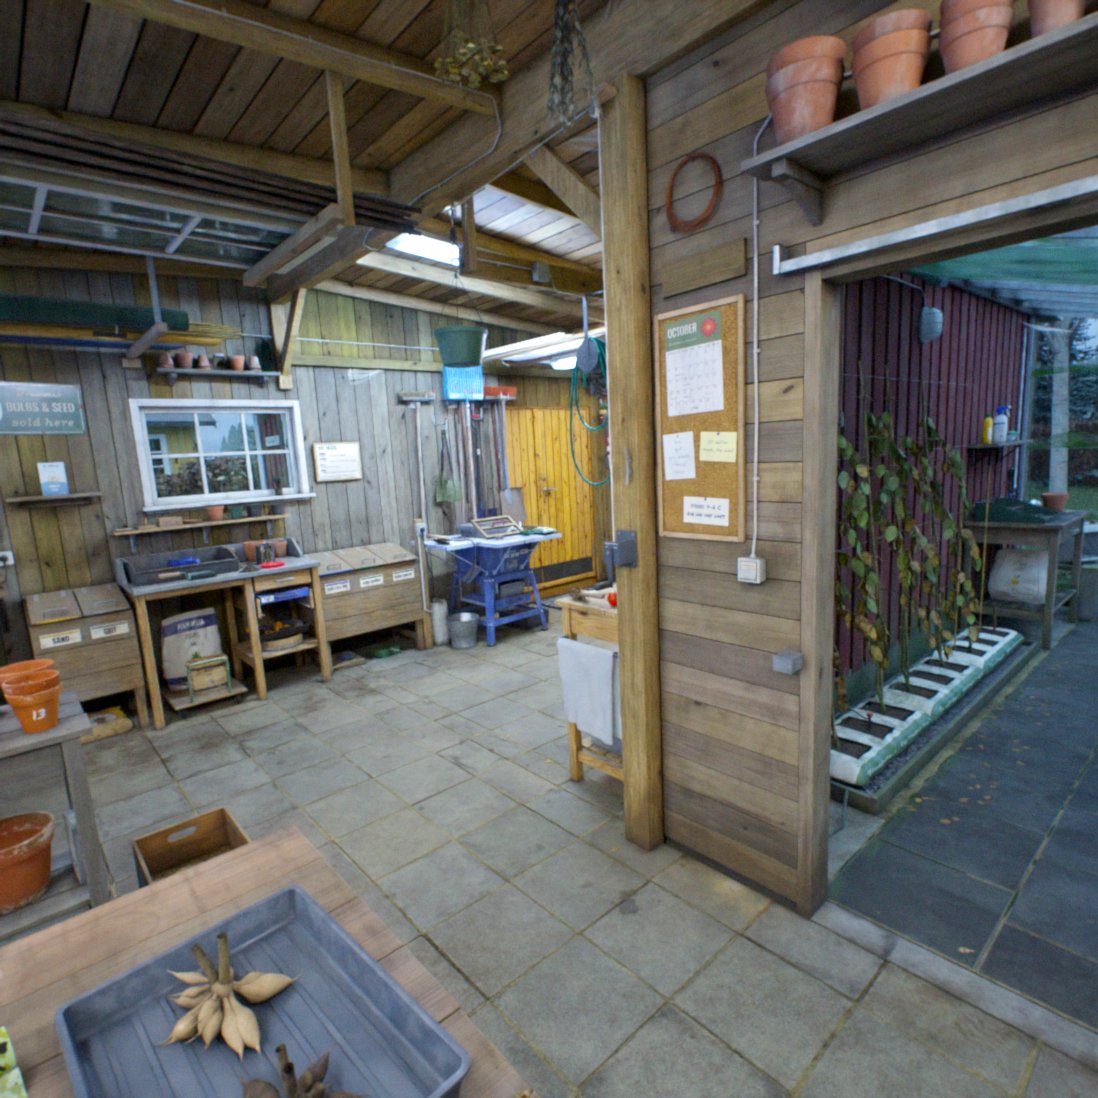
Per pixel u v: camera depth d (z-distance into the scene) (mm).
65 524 3881
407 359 5299
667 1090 1507
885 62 1365
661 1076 1541
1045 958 1816
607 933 2005
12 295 3013
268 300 4527
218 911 1039
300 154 2831
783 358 1811
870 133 1424
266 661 4753
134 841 2301
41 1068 779
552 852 2427
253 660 4156
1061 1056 1536
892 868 2225
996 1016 1651
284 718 3860
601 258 4367
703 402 2016
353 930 980
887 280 3381
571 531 6767
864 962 1842
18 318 3057
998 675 3790
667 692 2326
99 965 938
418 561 4967
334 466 4932
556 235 3948
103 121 2368
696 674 2212
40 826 2010
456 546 4828
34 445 3752
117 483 4039
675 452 2125
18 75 2098
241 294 4418
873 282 3235
